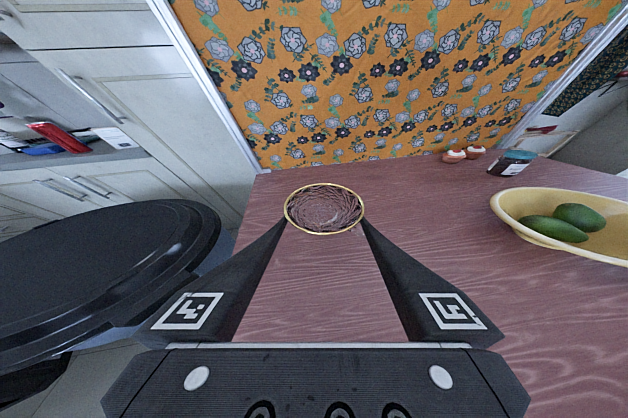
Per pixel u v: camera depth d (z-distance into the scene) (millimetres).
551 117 1452
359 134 644
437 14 404
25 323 269
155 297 320
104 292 306
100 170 658
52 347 262
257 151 639
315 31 397
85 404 573
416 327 74
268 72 447
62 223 489
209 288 86
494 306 248
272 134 592
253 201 524
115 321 289
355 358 54
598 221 296
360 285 285
